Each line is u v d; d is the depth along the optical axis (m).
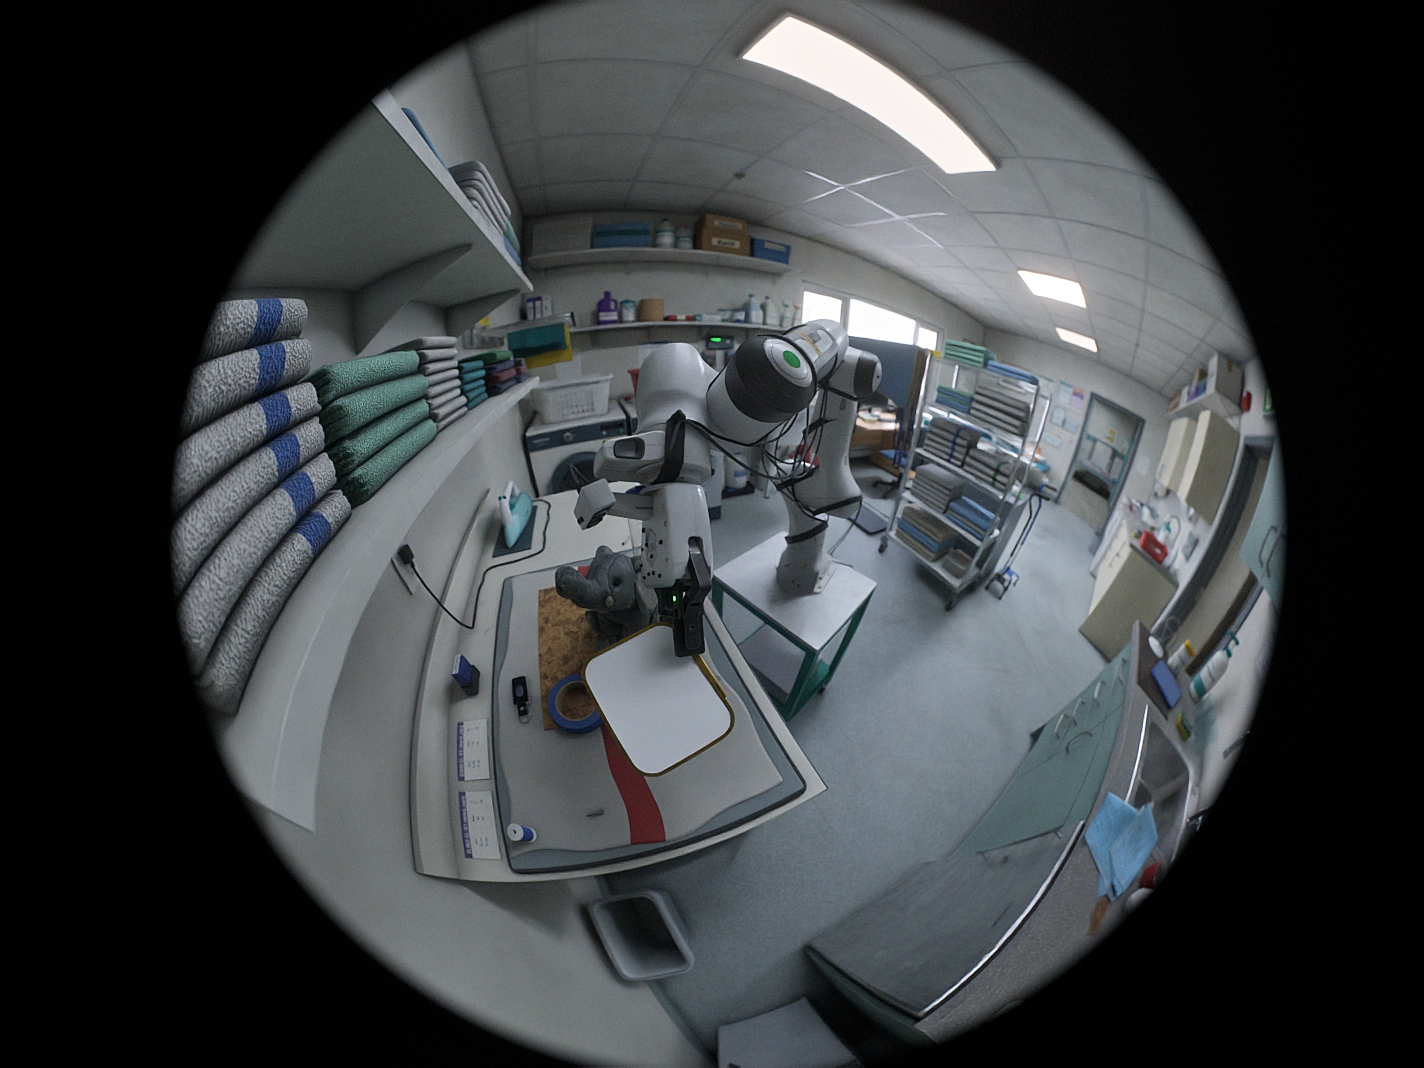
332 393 0.098
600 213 1.549
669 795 0.364
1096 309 1.016
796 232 2.158
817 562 0.932
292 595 0.058
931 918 0.243
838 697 1.387
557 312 1.906
